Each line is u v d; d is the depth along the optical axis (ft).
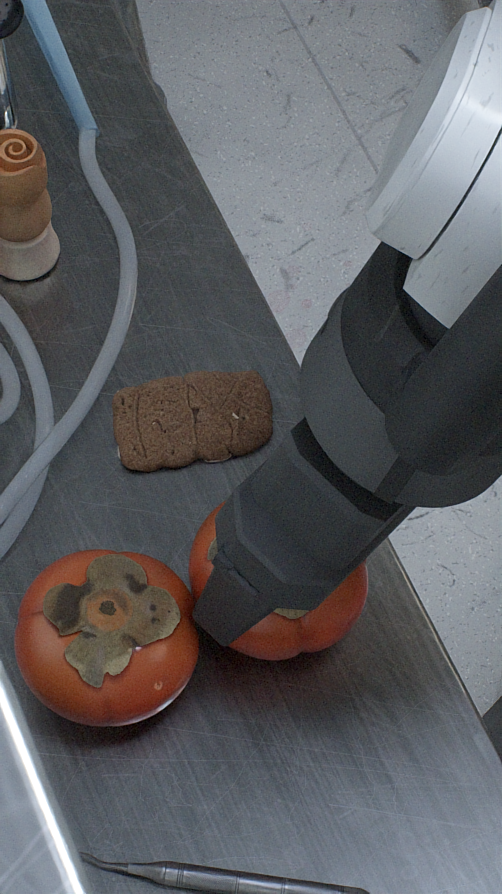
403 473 2.315
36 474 2.930
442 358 2.059
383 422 2.271
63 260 3.177
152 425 3.003
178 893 2.677
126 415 3.011
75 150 3.284
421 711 2.812
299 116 6.896
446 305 2.132
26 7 3.380
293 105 6.919
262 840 2.715
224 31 7.076
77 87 3.298
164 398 3.028
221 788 2.751
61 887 0.474
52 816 0.487
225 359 3.092
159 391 3.033
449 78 2.053
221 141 6.836
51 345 3.098
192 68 6.991
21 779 0.487
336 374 2.309
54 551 2.924
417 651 2.857
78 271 3.167
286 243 6.633
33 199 2.989
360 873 2.696
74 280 3.158
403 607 2.891
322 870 2.697
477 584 6.031
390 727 2.799
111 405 3.047
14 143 2.965
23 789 0.486
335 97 6.940
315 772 2.765
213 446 2.989
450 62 2.090
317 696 2.820
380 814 2.737
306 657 2.849
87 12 3.430
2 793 0.485
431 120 2.024
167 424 3.005
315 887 2.652
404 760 2.776
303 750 2.780
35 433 2.995
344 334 2.288
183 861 2.699
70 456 3.002
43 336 3.106
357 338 2.255
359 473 2.354
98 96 3.341
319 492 2.427
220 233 3.208
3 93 3.113
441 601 6.001
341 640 2.863
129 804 2.737
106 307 3.134
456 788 2.757
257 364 3.088
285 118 6.890
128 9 6.676
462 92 2.030
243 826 2.725
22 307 3.131
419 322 2.206
